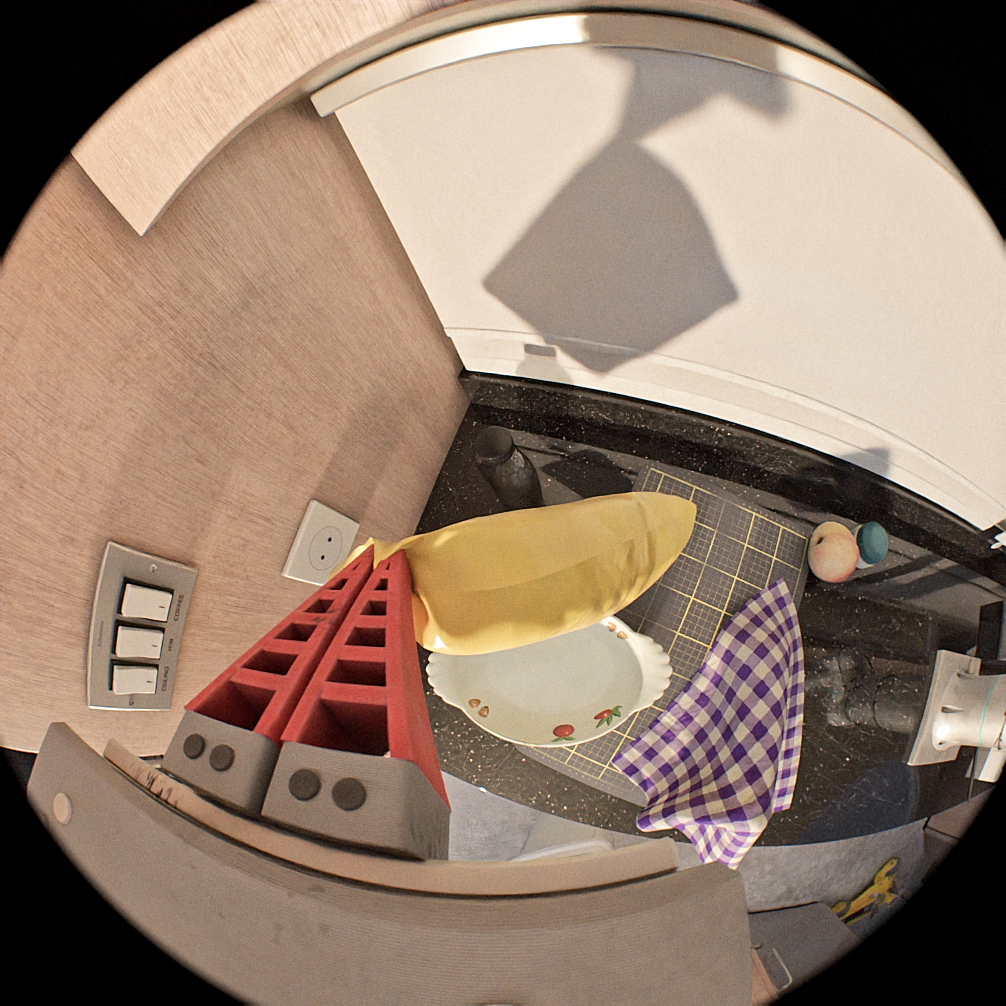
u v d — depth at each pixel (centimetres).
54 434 7.9
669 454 48.5
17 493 5.5
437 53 8.8
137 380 13.1
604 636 40.8
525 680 41.6
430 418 49.3
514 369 48.0
